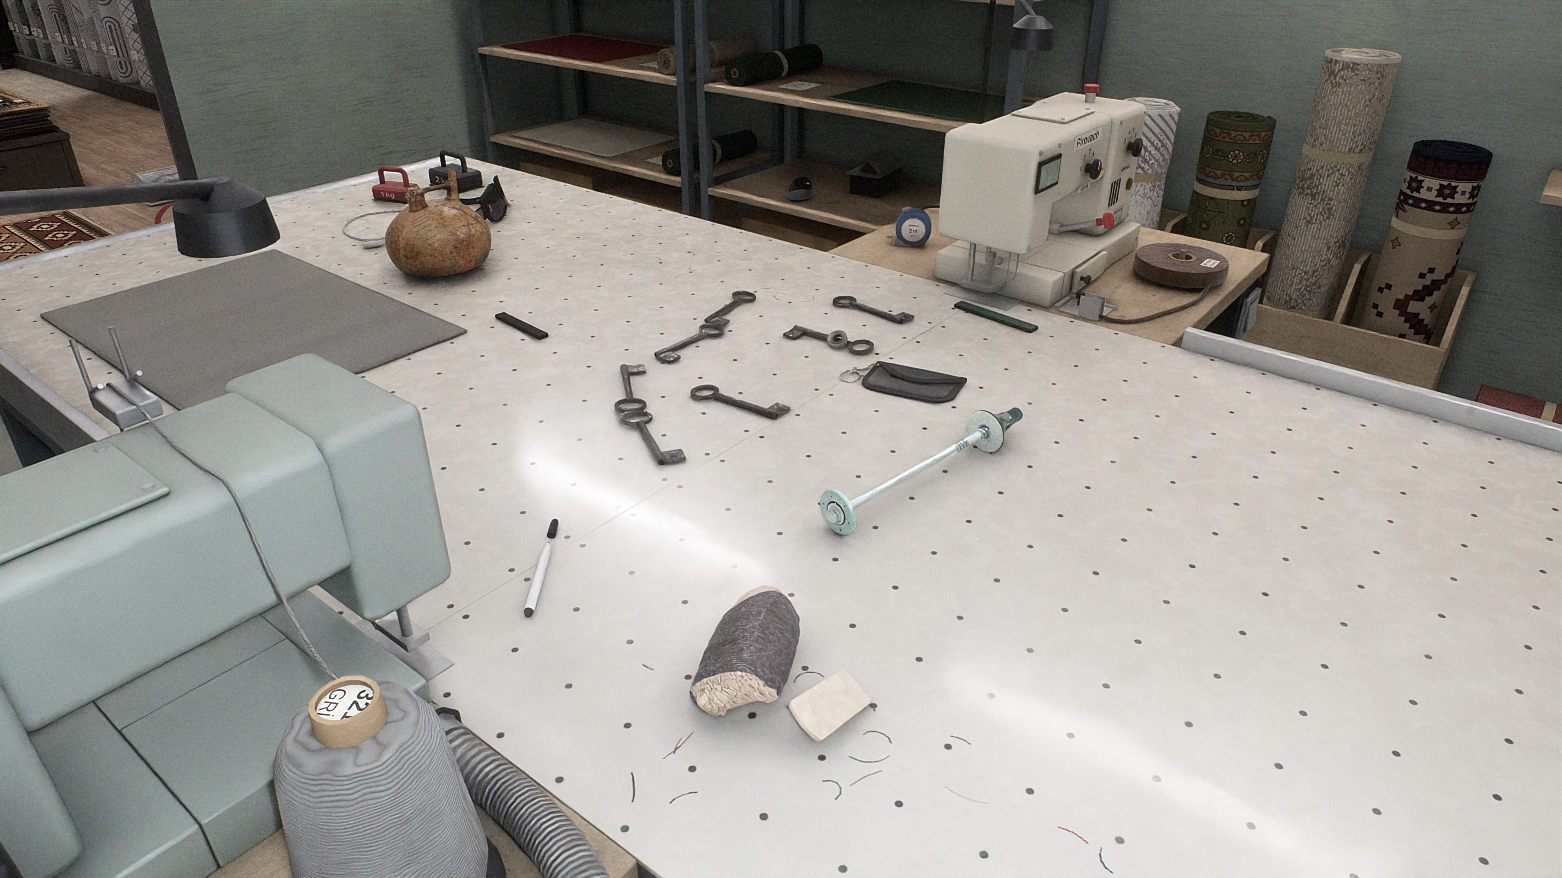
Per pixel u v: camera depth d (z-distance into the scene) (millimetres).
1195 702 875
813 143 3912
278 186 3806
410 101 4124
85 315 1592
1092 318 1611
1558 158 2480
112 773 733
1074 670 910
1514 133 2517
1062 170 1607
